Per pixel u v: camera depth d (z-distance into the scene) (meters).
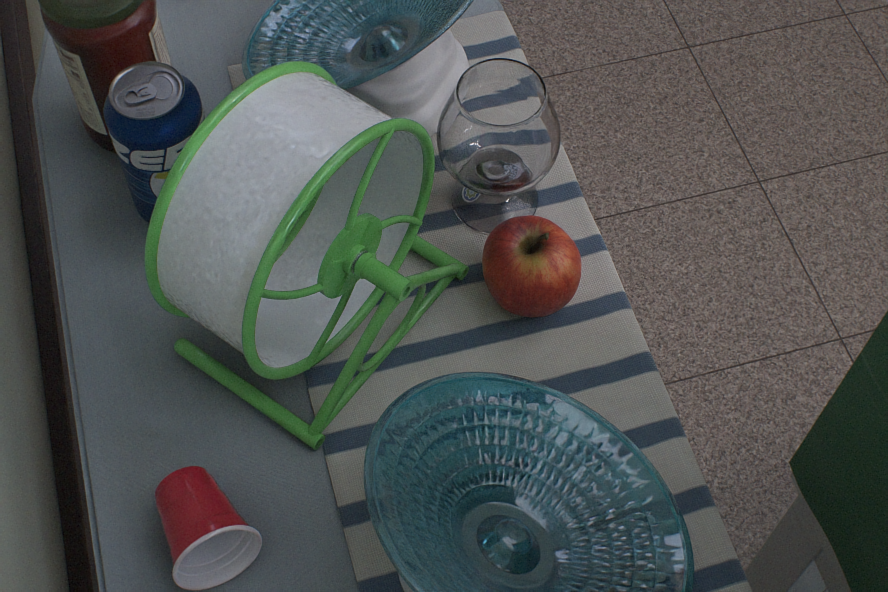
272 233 0.644
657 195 1.959
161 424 0.771
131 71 0.769
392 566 0.722
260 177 0.652
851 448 0.828
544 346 0.804
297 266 0.816
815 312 1.846
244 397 0.773
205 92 0.917
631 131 2.028
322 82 0.712
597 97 2.067
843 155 2.008
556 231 0.782
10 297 0.859
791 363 1.799
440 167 0.881
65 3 0.763
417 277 0.736
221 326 0.690
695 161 1.997
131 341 0.803
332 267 0.702
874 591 0.844
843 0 2.198
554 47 2.126
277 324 0.784
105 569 0.720
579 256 0.788
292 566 0.723
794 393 1.772
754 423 1.746
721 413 1.753
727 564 0.723
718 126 2.037
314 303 0.801
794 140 2.023
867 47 2.137
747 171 1.987
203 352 0.788
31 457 0.803
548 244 0.774
